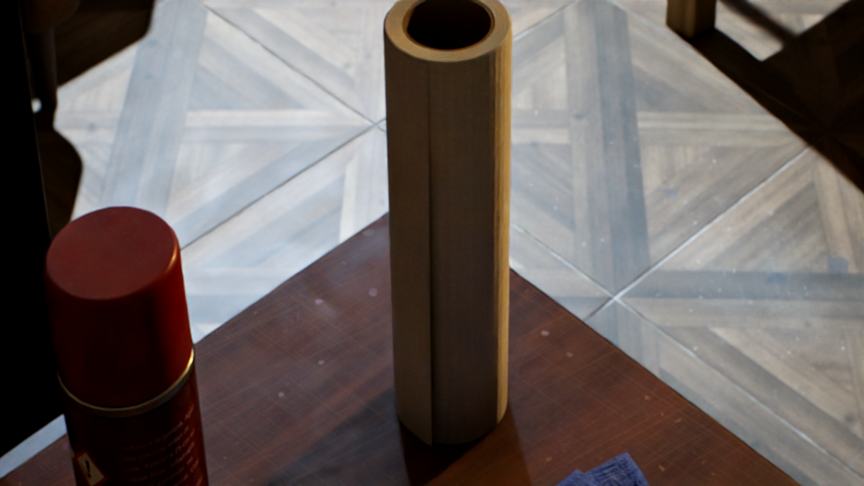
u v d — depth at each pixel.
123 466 0.820
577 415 1.052
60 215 2.428
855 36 2.729
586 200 2.447
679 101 2.604
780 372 2.222
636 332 2.269
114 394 0.795
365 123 2.564
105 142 2.539
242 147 2.527
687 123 2.568
